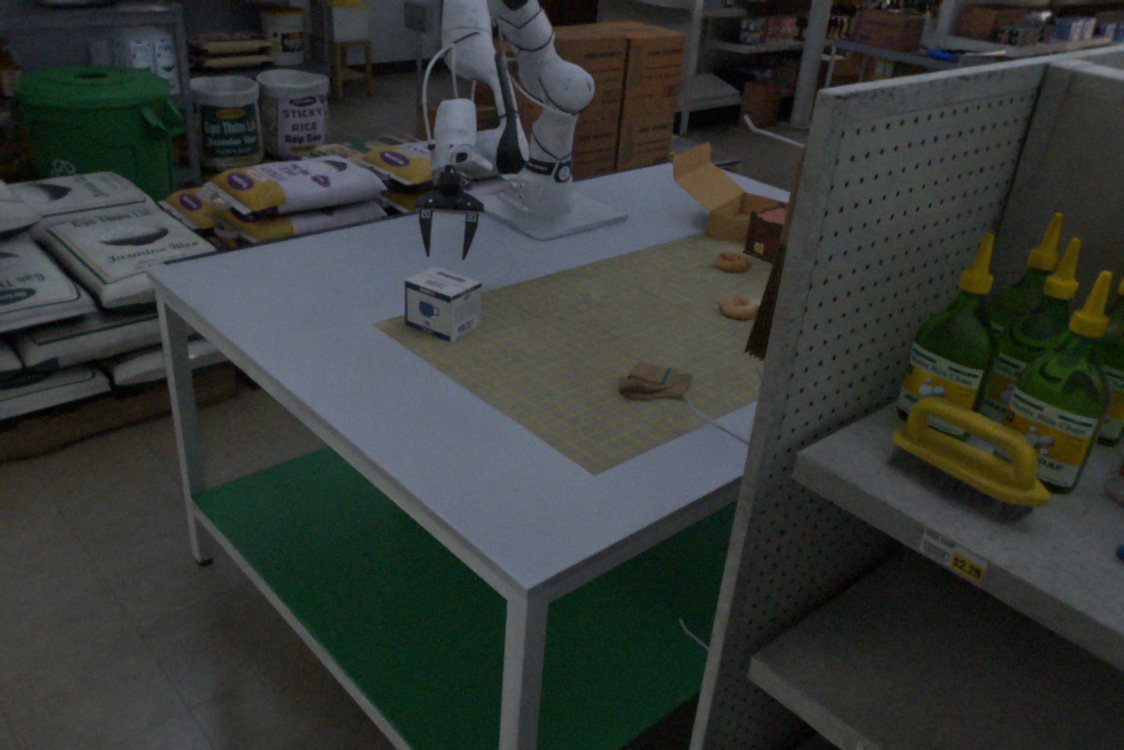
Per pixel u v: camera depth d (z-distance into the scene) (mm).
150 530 2575
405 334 1904
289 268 2154
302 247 2268
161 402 3036
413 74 7858
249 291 2032
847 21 7766
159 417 3066
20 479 2731
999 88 1051
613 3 6913
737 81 7139
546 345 1906
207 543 2438
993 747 1083
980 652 1216
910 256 1074
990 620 1270
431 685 1868
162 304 2106
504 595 1342
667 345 1944
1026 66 1073
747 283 2265
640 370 1796
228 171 3289
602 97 3768
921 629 1245
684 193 2851
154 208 3410
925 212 1055
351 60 7532
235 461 2883
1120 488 987
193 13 6614
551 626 2033
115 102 3721
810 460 1026
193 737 2001
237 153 5053
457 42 2058
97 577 2402
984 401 1100
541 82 2399
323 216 3285
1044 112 1114
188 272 2096
